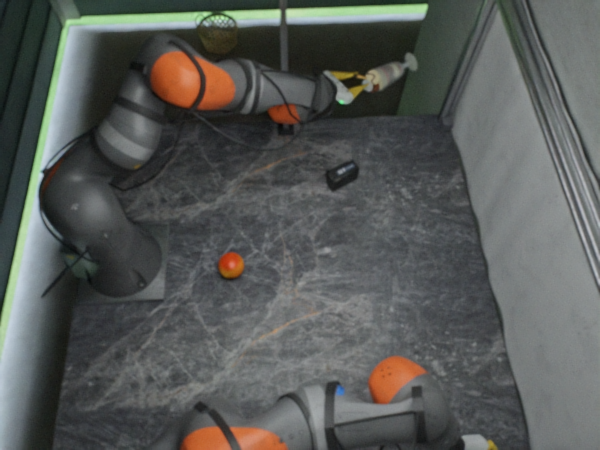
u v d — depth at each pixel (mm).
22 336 2363
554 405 1259
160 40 1143
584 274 1102
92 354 1484
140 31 3298
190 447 886
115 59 3181
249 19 3362
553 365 1259
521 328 1402
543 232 1275
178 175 1776
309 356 1489
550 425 1278
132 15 3278
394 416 927
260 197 1739
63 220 1200
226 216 1703
